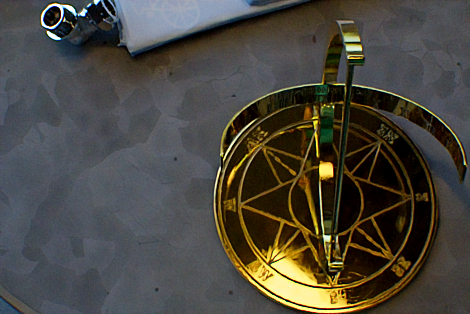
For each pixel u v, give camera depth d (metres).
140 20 0.523
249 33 0.533
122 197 0.500
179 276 0.485
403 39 0.532
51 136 0.512
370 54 0.529
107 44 0.531
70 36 0.514
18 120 0.515
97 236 0.493
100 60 0.528
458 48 0.530
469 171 0.505
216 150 0.509
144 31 0.520
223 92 0.521
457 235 0.493
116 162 0.507
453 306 0.480
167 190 0.501
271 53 0.529
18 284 0.484
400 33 0.533
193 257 0.489
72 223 0.495
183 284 0.484
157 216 0.496
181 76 0.524
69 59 0.528
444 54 0.529
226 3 0.528
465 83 0.523
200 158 0.508
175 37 0.523
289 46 0.531
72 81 0.523
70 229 0.494
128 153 0.509
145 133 0.513
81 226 0.495
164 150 0.509
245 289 0.483
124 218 0.496
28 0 0.541
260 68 0.526
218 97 0.520
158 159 0.507
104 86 0.522
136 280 0.485
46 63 0.527
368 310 0.479
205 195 0.500
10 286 0.484
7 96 0.520
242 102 0.519
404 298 0.482
